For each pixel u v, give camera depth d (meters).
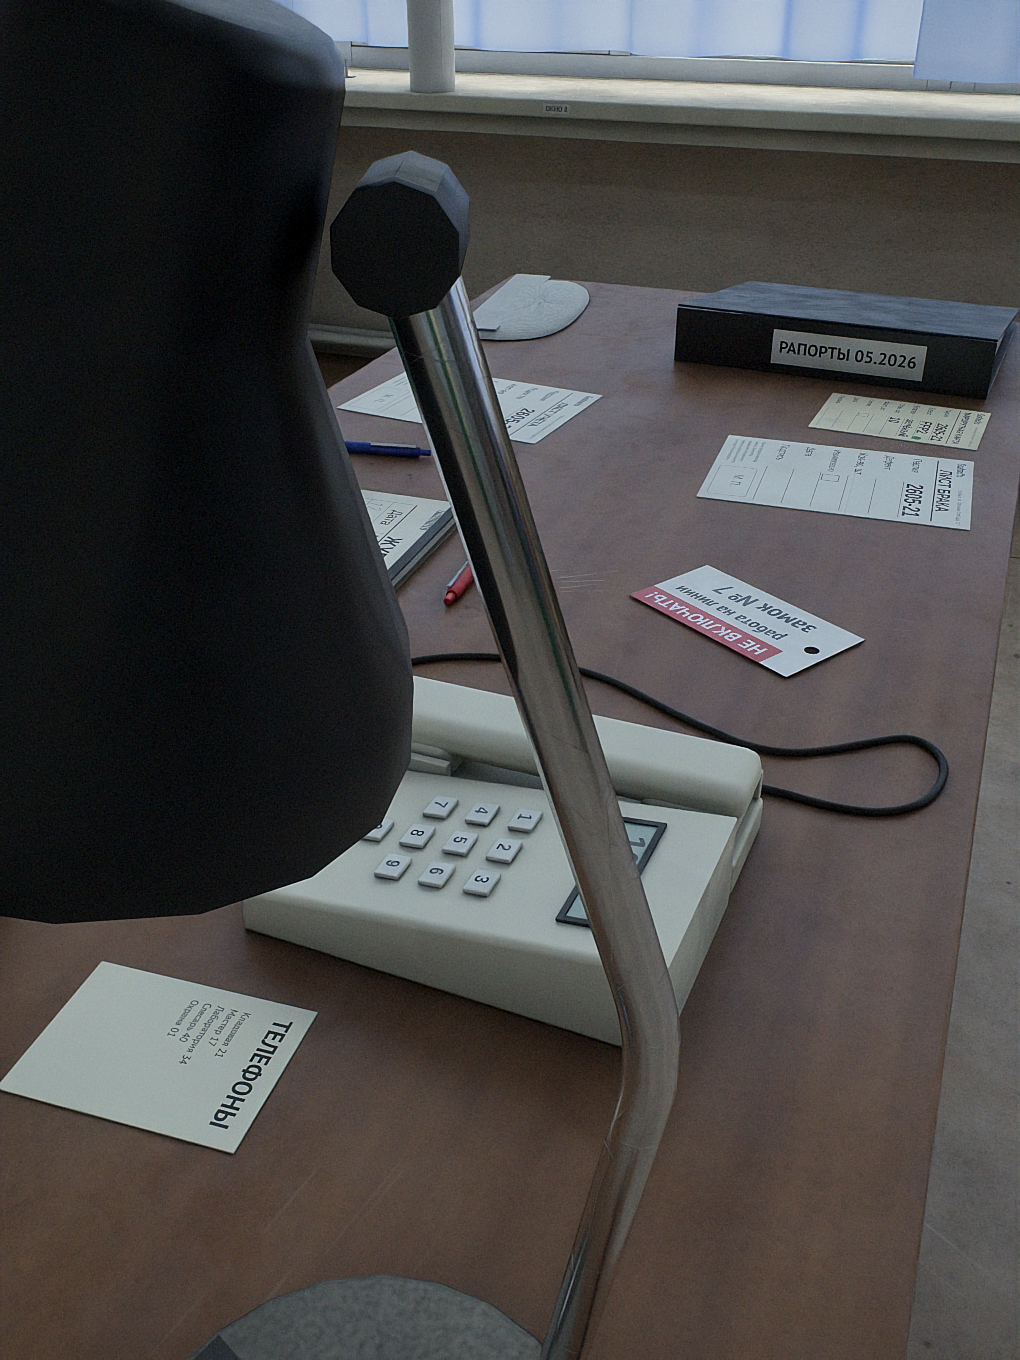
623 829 0.228
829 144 2.871
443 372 0.180
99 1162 0.474
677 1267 0.437
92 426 0.160
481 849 0.573
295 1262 0.439
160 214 0.154
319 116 0.161
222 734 0.171
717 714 0.740
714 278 3.376
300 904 0.557
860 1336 0.416
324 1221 0.452
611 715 0.739
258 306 0.167
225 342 0.166
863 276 3.237
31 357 0.158
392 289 0.169
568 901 0.531
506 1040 0.525
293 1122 0.490
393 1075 0.509
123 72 0.146
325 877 0.568
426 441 1.126
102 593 0.161
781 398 1.226
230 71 0.149
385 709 0.200
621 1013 0.249
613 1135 0.269
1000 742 2.064
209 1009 0.539
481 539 0.195
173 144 0.150
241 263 0.162
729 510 0.994
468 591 0.875
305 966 0.562
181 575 0.166
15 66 0.149
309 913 0.556
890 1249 0.443
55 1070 0.510
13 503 0.158
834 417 1.176
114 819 0.164
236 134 0.153
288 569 0.178
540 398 1.223
